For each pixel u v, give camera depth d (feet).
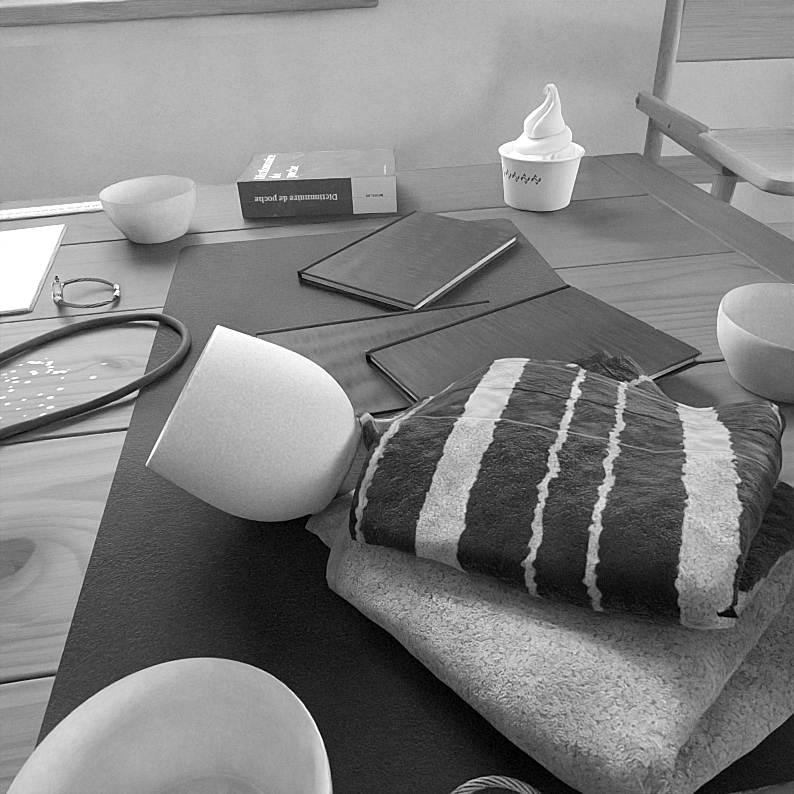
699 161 3.822
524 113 4.139
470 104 4.059
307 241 2.272
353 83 3.890
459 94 4.016
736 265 2.020
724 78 4.208
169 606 1.029
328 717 0.873
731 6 3.419
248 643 0.970
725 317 1.429
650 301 1.842
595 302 1.675
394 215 2.486
